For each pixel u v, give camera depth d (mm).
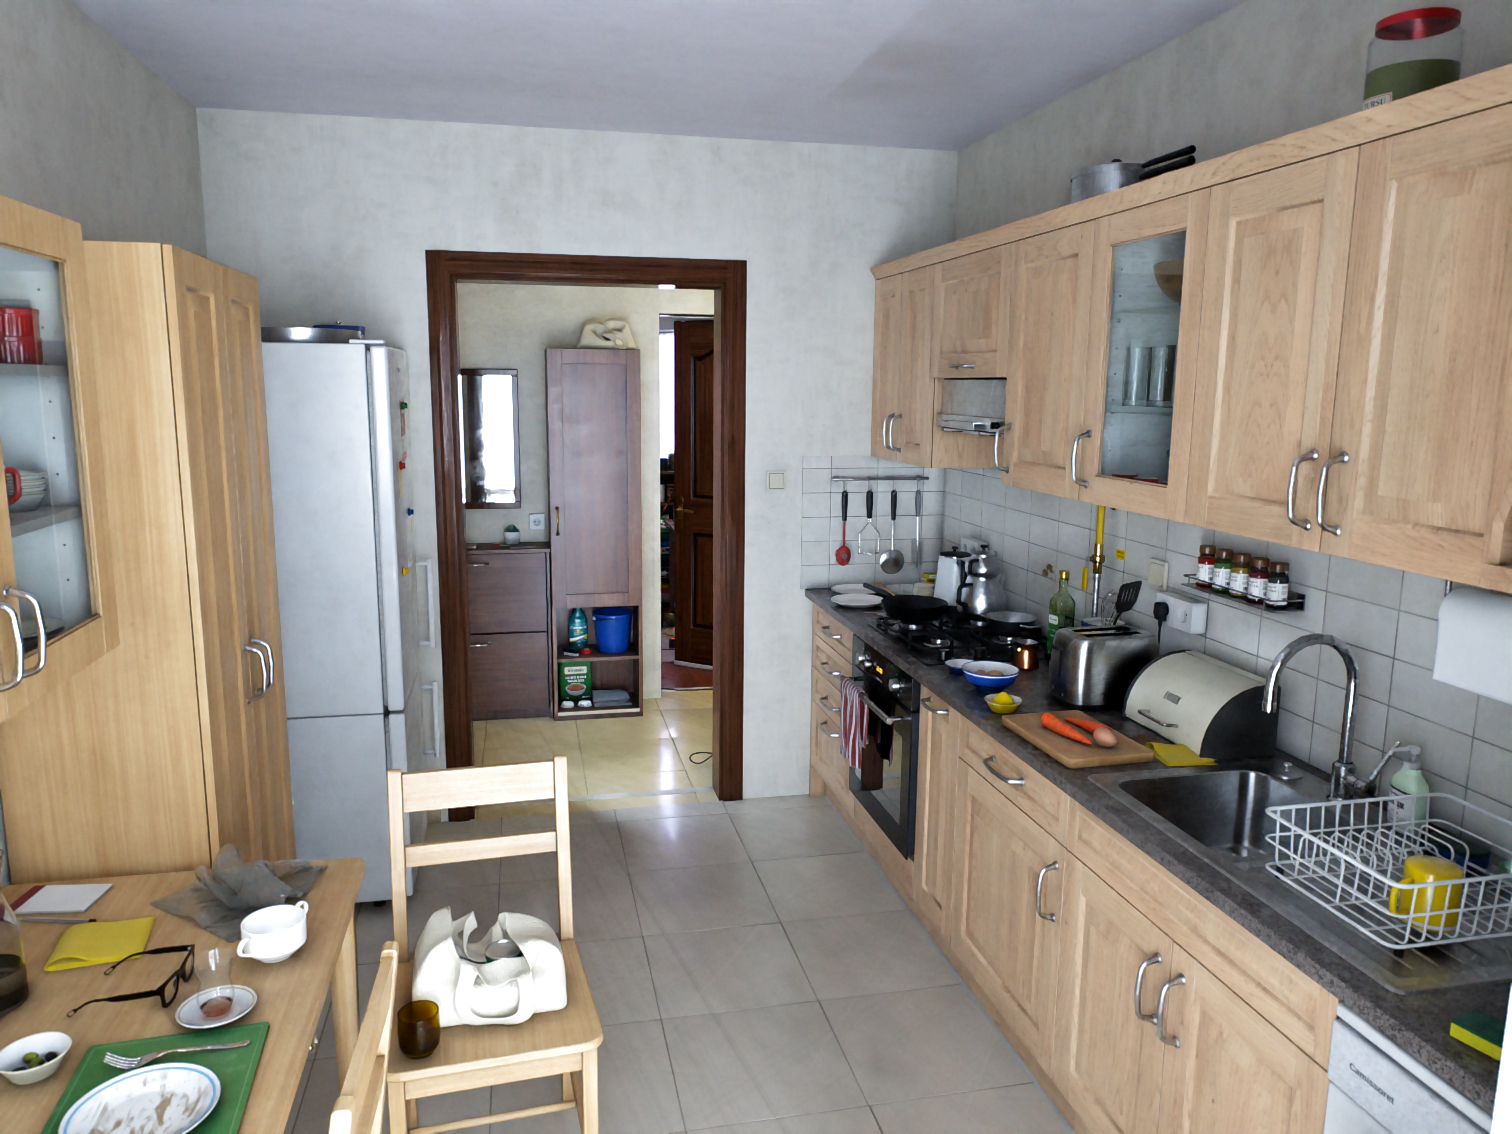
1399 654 2141
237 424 2491
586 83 3301
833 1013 2964
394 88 3377
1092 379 2636
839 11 2641
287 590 3283
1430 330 1657
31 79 2394
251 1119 1437
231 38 2893
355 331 3366
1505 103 1525
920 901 3253
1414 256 1683
